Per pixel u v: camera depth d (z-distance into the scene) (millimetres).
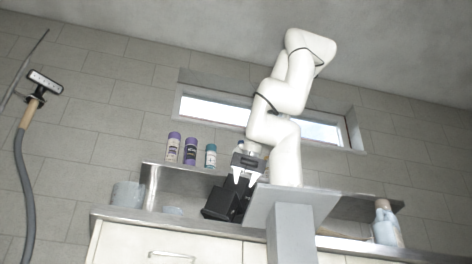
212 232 1234
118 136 2091
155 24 2542
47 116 2058
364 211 2042
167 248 1188
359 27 2519
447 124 2876
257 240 1268
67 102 2146
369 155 2473
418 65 2738
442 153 2660
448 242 2201
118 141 2072
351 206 2007
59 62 2312
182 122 2261
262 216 1104
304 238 985
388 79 2843
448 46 2610
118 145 2056
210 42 2639
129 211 1199
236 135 2302
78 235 1716
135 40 2597
